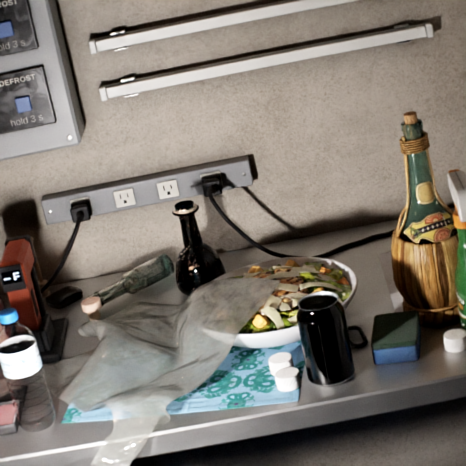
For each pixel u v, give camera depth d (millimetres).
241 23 2220
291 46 2235
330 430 2495
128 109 2269
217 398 1877
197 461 2513
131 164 2304
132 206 2299
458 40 2235
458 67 2252
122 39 2198
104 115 2272
